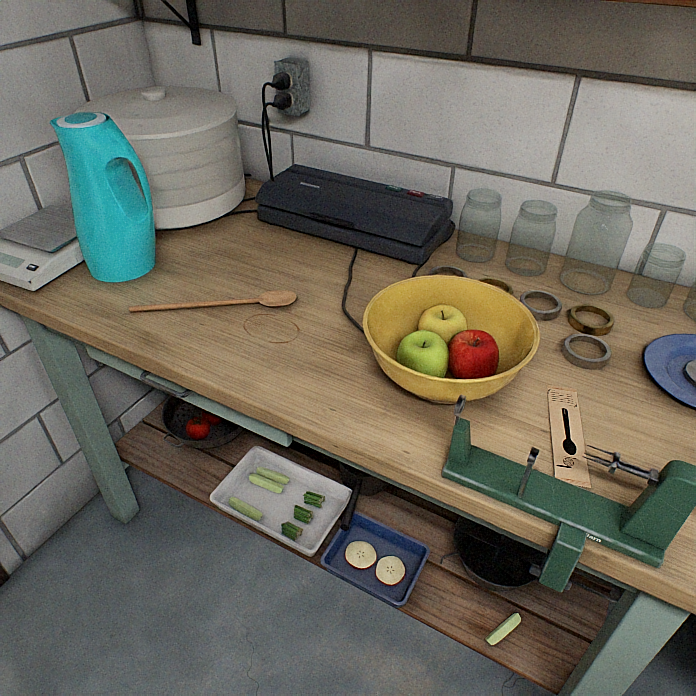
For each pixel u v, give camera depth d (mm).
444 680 1338
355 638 1412
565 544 635
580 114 998
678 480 563
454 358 791
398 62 1106
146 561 1571
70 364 1293
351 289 1054
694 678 1343
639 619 768
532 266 1119
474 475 703
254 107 1331
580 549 629
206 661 1369
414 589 1264
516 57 998
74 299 1027
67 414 1394
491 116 1075
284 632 1423
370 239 1127
